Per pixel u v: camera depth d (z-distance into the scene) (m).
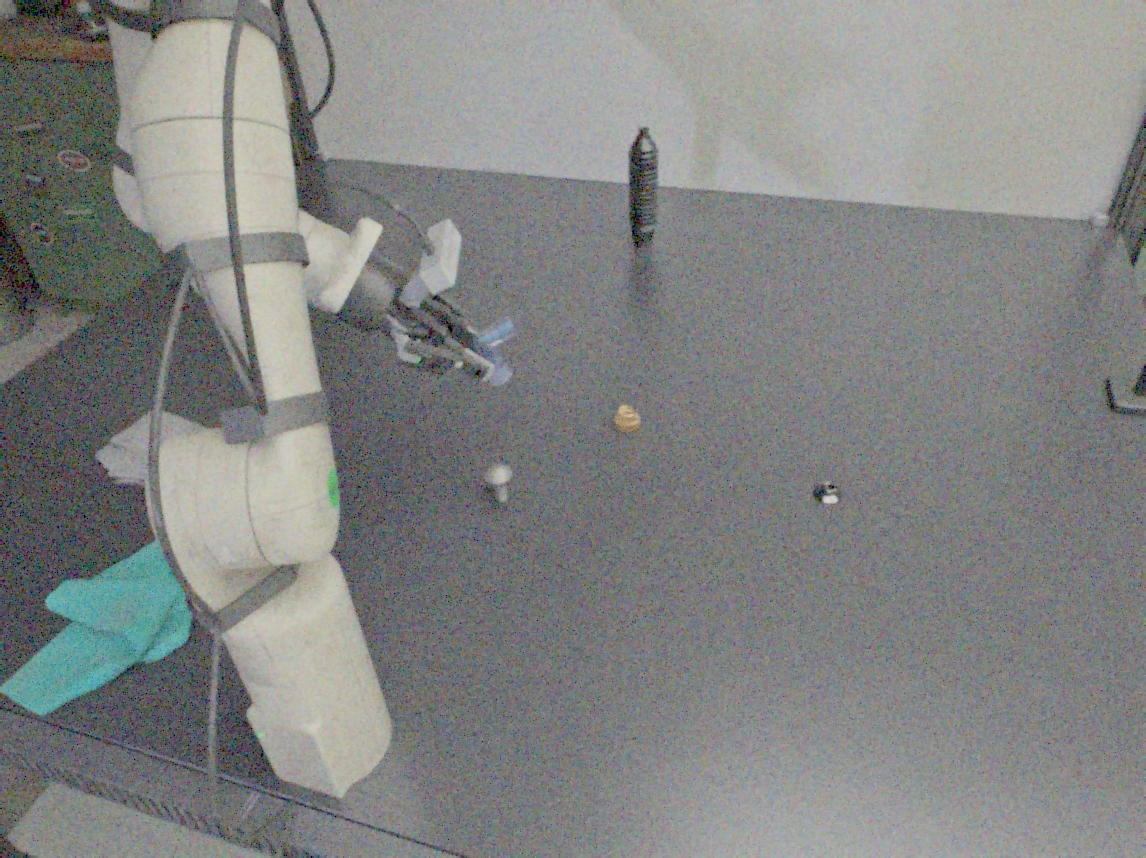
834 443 1.000
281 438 0.518
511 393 1.110
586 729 0.735
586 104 1.520
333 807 0.694
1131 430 0.989
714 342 1.173
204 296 0.496
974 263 1.295
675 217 1.470
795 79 1.384
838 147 1.428
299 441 0.525
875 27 1.303
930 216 1.419
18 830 1.318
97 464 1.045
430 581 0.872
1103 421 1.003
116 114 2.334
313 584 0.607
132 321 1.302
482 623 0.828
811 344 1.156
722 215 1.466
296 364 0.531
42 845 1.298
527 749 0.724
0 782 1.633
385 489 0.982
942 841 0.648
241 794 0.711
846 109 1.388
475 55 1.529
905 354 1.127
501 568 0.880
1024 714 0.724
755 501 0.934
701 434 1.025
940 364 1.106
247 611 0.565
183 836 1.295
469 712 0.754
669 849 0.654
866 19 1.301
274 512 0.517
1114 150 1.304
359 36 1.578
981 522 0.892
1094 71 1.250
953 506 0.912
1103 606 0.803
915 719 0.725
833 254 1.341
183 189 0.498
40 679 0.805
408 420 1.078
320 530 0.540
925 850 0.643
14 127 2.469
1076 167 1.335
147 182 0.505
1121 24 1.206
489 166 1.657
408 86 1.608
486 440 1.039
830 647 0.785
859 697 0.744
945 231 1.377
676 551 0.885
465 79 1.563
